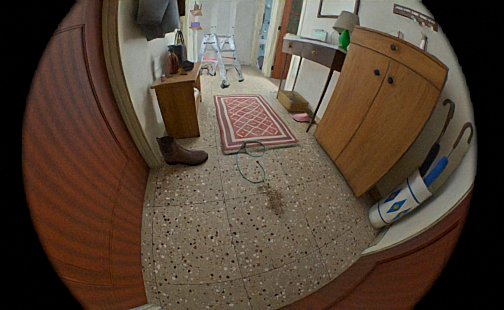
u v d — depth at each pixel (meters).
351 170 0.717
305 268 0.436
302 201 0.699
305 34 1.152
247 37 2.711
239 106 1.377
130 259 0.282
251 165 0.848
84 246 0.103
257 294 0.349
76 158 0.168
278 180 0.788
